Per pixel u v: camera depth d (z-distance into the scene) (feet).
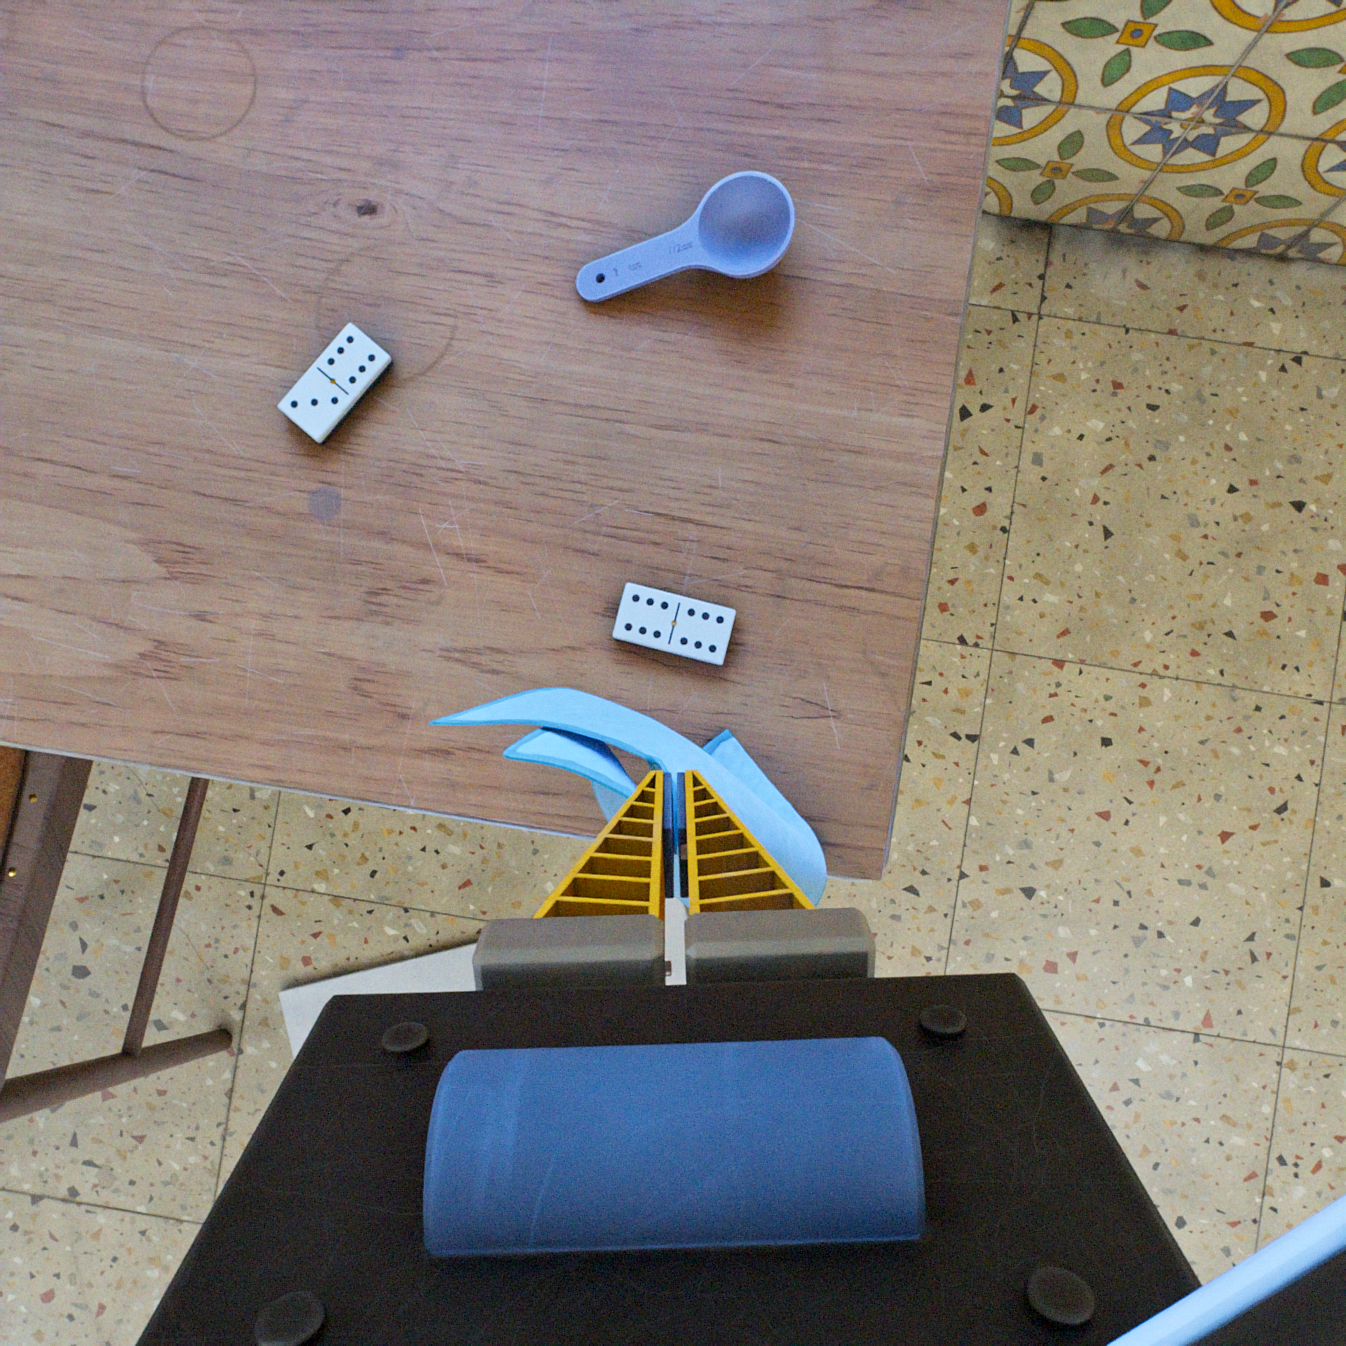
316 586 1.427
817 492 1.418
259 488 1.433
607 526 1.422
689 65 1.442
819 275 1.428
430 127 1.446
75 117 1.457
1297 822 3.801
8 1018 2.450
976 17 1.437
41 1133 3.851
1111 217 3.794
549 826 1.409
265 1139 0.374
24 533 1.438
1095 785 3.821
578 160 1.441
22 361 1.446
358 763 1.417
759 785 1.396
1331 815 3.800
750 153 1.436
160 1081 3.850
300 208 1.446
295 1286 0.312
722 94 1.440
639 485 1.423
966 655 3.846
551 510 1.424
